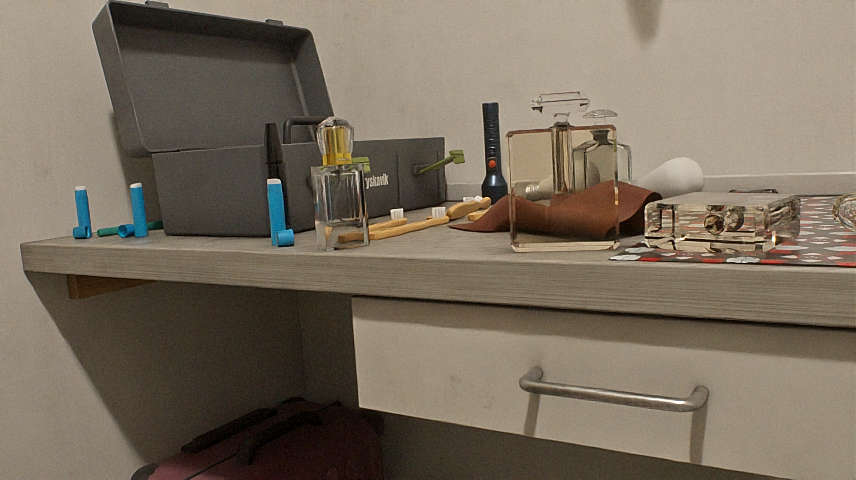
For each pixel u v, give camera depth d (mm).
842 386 471
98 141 1052
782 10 912
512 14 1104
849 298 452
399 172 1025
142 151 923
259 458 1073
